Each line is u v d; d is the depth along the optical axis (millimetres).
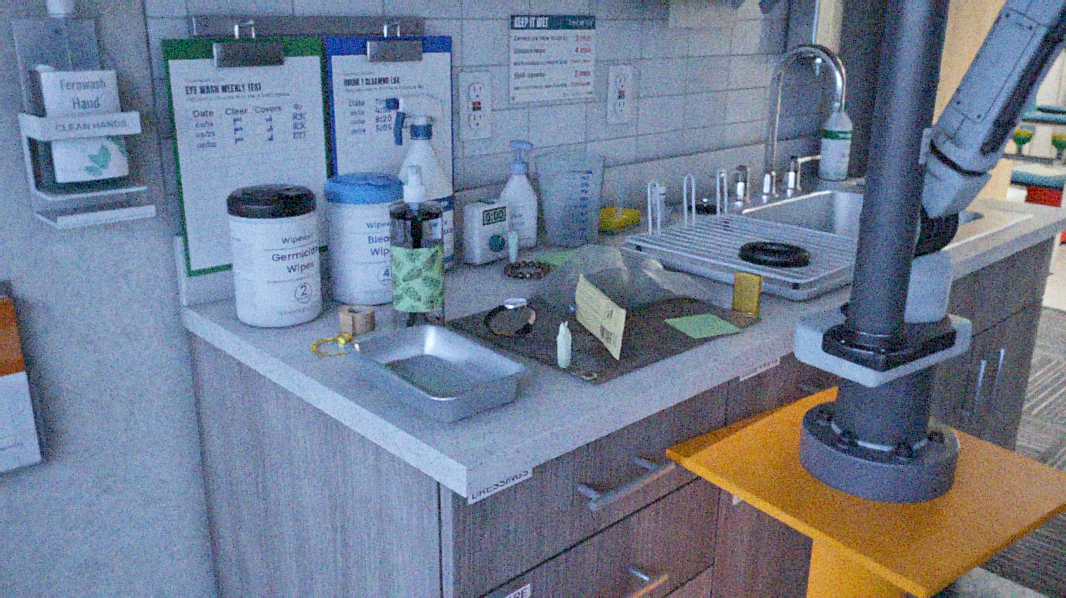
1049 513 953
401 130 1337
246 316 1173
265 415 1141
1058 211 1936
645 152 1882
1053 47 806
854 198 2100
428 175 1372
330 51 1307
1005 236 1712
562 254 1519
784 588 1434
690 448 1079
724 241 1629
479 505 899
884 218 840
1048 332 3914
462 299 1298
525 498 945
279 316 1165
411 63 1405
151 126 1180
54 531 1216
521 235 1559
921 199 844
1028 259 1884
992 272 1754
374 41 1344
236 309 1241
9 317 1089
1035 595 2137
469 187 1575
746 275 1240
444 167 1497
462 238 1566
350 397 968
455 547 889
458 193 1537
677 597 1209
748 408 1224
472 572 915
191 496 1344
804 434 1032
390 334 1055
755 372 1213
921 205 910
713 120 2019
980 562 877
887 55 809
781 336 1174
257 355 1107
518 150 1531
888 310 864
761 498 971
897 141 817
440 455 853
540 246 1592
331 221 1239
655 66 1841
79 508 1232
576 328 1176
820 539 910
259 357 1104
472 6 1490
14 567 1191
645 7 1779
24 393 1120
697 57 1928
